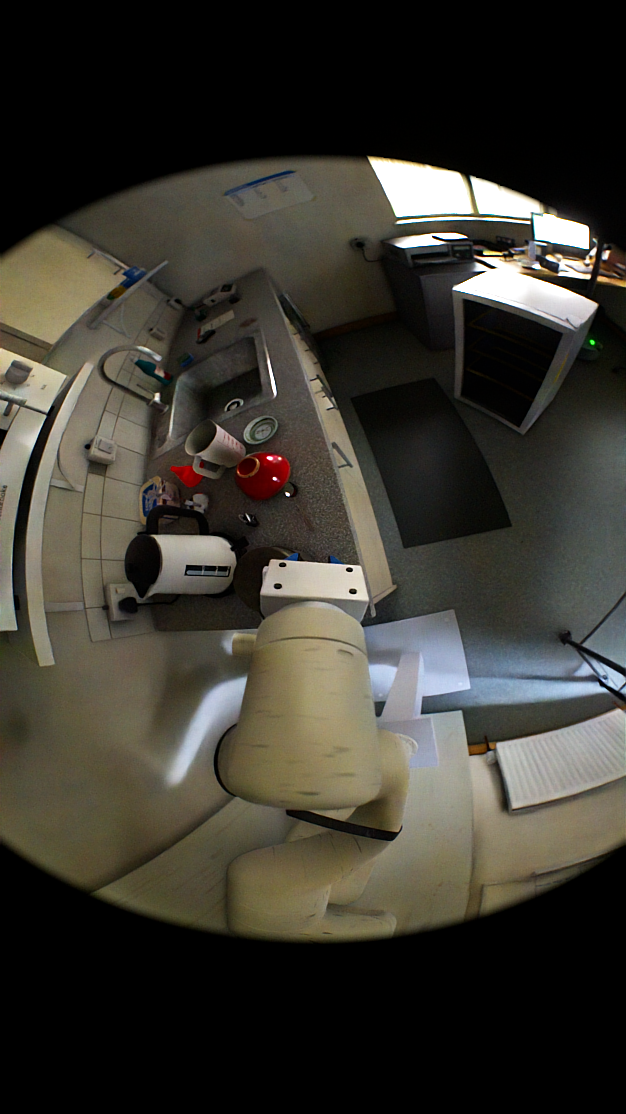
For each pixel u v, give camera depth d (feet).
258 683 0.402
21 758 0.595
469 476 4.007
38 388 0.652
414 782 1.895
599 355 2.585
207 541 1.700
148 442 2.724
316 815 0.324
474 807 1.739
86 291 0.717
